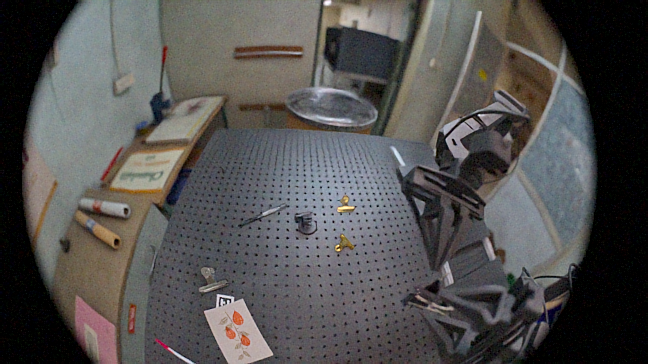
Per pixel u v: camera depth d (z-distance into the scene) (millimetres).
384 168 663
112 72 474
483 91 1190
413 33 1109
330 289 348
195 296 285
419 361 189
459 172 172
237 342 231
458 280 318
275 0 830
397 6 2423
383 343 245
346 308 315
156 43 792
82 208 327
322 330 276
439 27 891
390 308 309
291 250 411
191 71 1128
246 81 1291
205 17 822
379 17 3299
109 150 600
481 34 716
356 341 255
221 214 457
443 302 299
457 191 187
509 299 55
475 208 173
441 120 1489
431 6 767
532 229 670
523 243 751
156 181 625
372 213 516
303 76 1309
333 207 515
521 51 527
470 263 372
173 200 1098
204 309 269
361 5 4174
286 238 438
